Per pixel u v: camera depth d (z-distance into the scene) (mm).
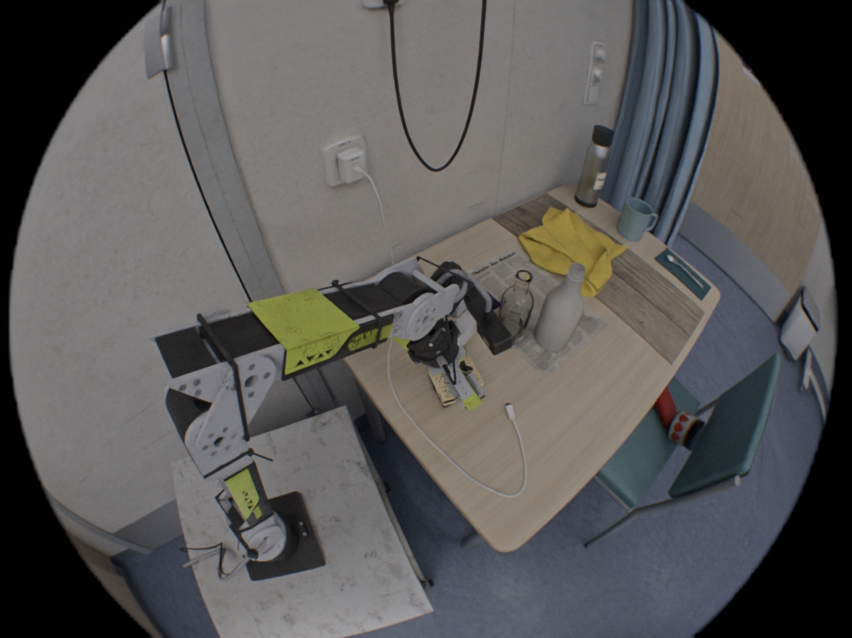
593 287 769
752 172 1335
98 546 702
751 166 1319
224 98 398
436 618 921
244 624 407
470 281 425
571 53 718
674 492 616
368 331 336
